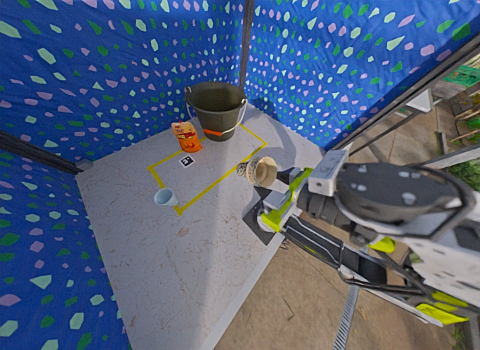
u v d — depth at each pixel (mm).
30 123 378
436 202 86
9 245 246
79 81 391
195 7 467
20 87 330
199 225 459
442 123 2635
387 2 352
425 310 168
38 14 287
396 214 97
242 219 471
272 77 719
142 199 493
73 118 434
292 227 324
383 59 412
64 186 445
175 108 678
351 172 129
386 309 918
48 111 387
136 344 300
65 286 273
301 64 583
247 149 697
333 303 911
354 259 265
